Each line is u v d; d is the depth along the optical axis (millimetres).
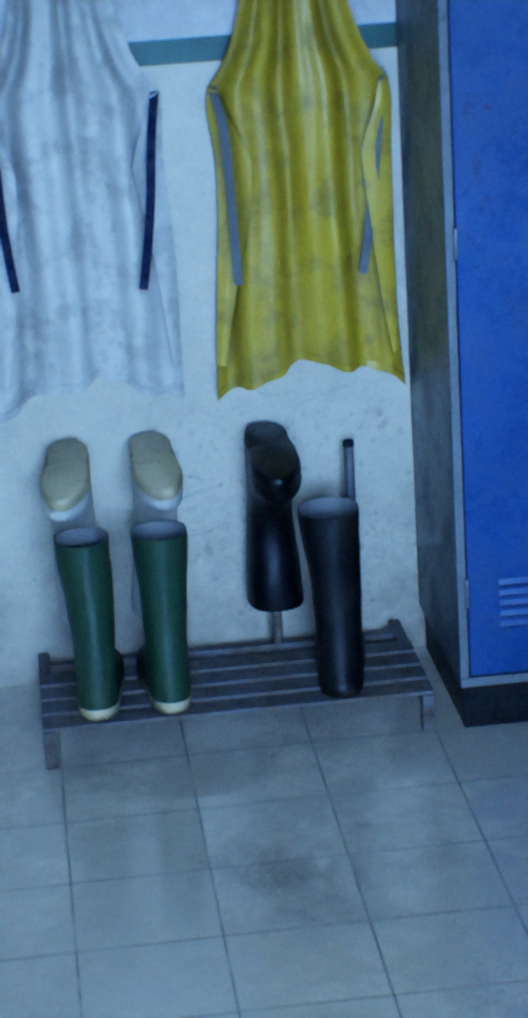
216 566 5164
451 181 4460
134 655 5102
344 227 4900
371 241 4892
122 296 4906
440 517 4842
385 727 4872
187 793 4635
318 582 4729
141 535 4759
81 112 4786
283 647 5117
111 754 4828
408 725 4875
